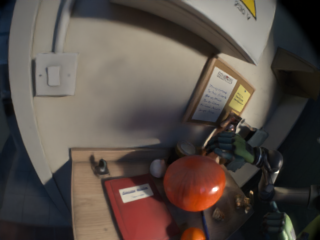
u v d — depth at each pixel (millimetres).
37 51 165
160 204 343
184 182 278
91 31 185
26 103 214
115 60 245
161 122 411
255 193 893
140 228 276
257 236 735
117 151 413
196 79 335
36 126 263
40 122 275
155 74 296
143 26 206
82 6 139
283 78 412
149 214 312
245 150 290
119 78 278
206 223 334
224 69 315
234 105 442
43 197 965
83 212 274
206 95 368
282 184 645
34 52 163
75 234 225
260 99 499
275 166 248
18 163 1076
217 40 199
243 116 545
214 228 322
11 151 1019
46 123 284
